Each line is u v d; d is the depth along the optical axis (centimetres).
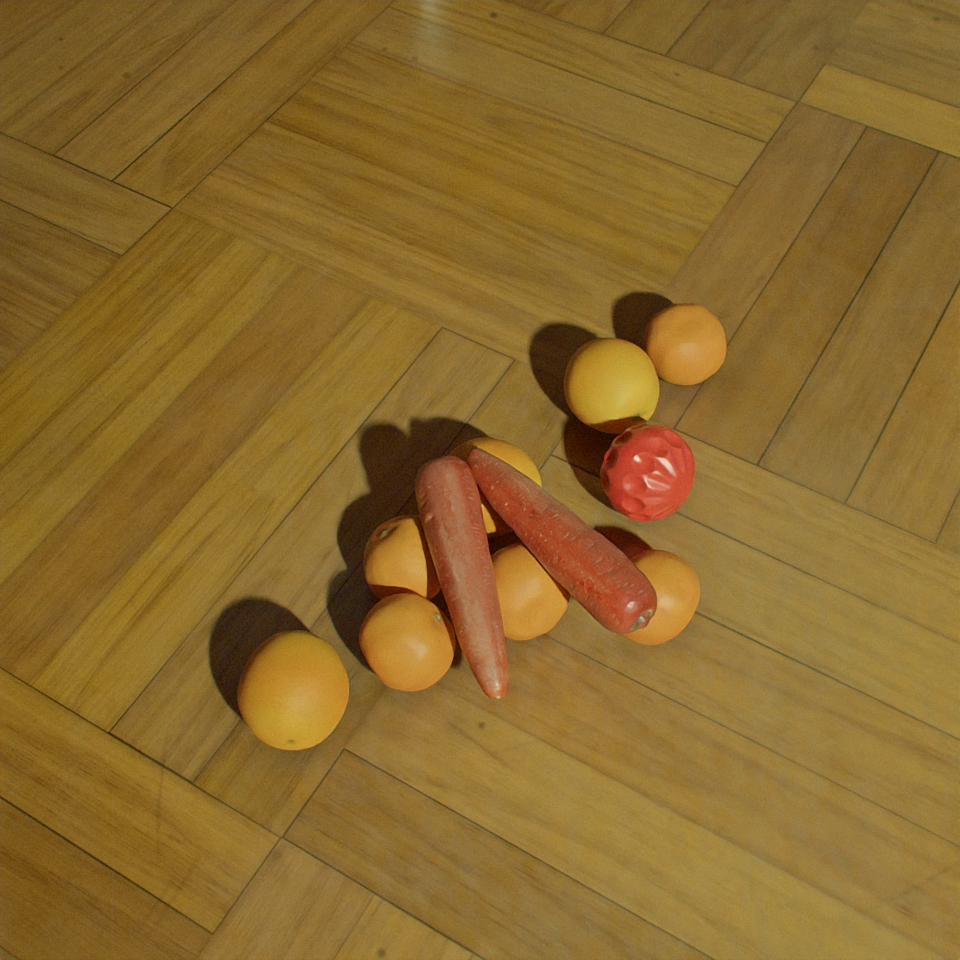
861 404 96.1
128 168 111.6
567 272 104.2
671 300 102.4
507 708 81.6
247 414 95.6
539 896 74.6
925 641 84.4
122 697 82.1
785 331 100.4
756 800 78.0
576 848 76.3
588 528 80.0
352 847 76.3
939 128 114.7
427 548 82.3
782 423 95.1
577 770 79.2
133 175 111.1
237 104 116.7
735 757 79.7
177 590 86.7
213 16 124.5
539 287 103.2
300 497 91.2
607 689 82.4
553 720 81.1
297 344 99.7
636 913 74.1
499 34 122.8
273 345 99.6
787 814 77.5
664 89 117.9
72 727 80.9
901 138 113.9
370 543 83.8
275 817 77.4
